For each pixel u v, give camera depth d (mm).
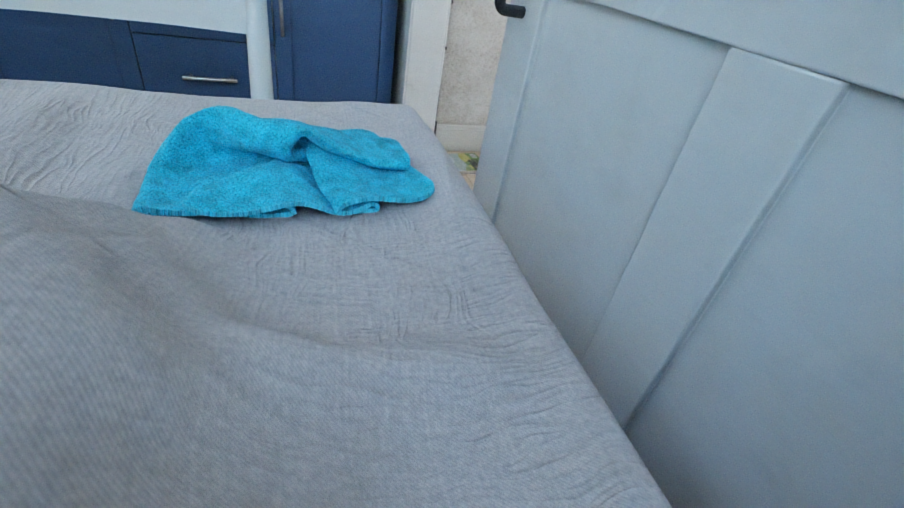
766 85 339
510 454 219
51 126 401
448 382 234
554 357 273
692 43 411
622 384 516
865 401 299
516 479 209
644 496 210
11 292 127
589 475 216
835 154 307
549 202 663
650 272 465
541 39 657
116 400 130
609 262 542
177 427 145
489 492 203
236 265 281
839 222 307
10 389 109
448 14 1547
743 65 356
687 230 417
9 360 113
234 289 261
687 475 445
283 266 301
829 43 298
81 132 413
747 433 381
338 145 392
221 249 287
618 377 522
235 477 149
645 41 465
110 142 408
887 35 269
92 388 125
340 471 183
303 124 375
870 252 292
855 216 298
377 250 339
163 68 1482
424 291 309
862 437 302
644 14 451
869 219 291
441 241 356
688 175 413
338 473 182
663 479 476
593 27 543
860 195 295
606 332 539
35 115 403
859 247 297
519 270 345
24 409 109
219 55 1509
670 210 435
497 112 790
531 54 672
